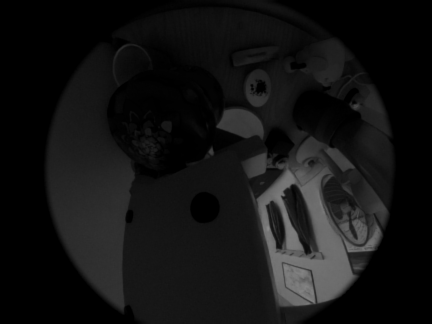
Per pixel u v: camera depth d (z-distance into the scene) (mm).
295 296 423
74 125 58
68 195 53
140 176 120
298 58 79
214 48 101
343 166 395
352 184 138
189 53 105
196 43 92
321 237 481
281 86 151
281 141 223
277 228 1016
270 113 209
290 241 845
